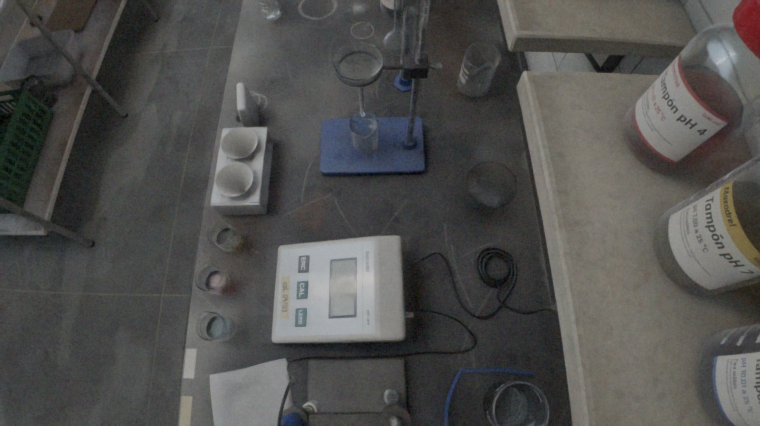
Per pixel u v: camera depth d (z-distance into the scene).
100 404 1.402
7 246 1.648
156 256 1.631
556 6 0.351
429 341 0.648
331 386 0.608
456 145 0.788
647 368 0.232
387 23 0.915
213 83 1.974
